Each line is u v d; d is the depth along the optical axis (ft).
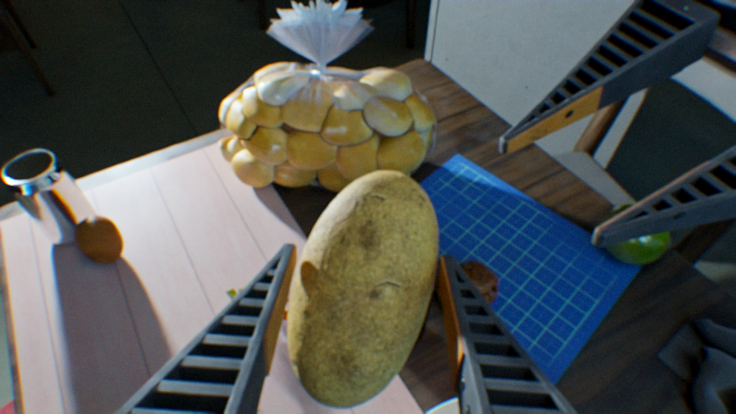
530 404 0.431
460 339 0.483
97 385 1.673
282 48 7.764
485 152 2.484
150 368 1.713
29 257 2.038
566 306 1.874
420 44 7.840
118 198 2.265
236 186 2.316
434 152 2.485
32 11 8.601
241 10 8.631
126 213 2.202
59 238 2.017
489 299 1.842
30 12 8.576
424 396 1.650
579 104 0.775
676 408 1.624
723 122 6.473
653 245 1.853
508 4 3.899
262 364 0.472
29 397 1.647
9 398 4.040
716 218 0.649
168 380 0.418
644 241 1.853
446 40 4.456
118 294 1.916
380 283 0.575
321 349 0.583
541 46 3.959
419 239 0.599
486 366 0.453
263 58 7.565
